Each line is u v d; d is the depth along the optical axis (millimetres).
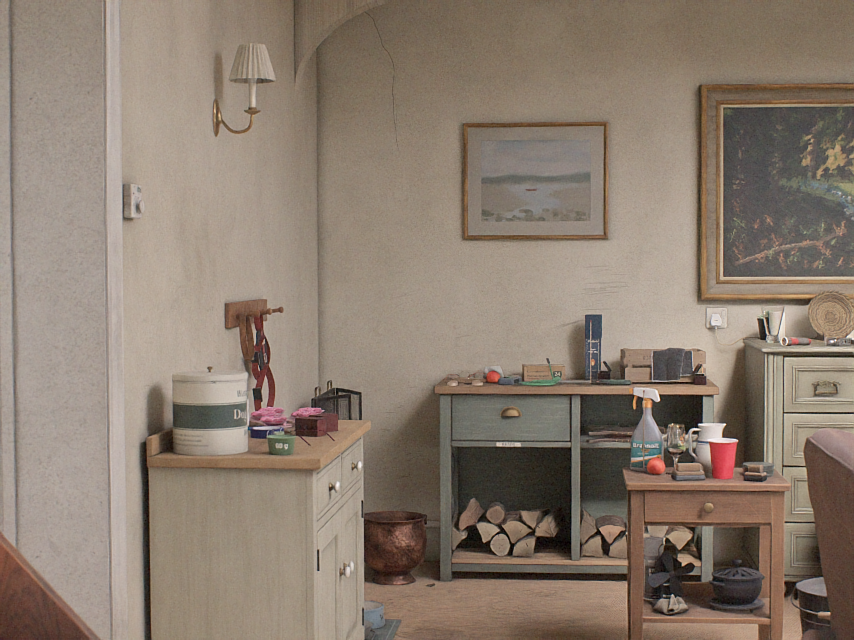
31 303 3505
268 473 3750
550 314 6349
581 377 6346
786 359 5570
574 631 5159
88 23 3467
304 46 5876
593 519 6233
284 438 3774
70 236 3490
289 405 5782
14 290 3508
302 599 3754
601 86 6292
